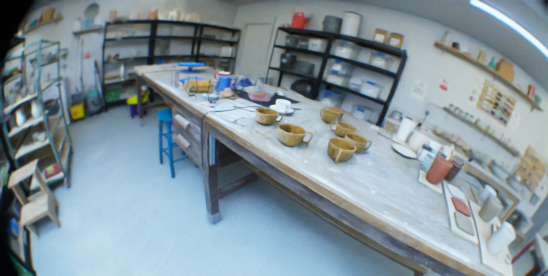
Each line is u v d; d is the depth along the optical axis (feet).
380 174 1.951
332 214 1.674
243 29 12.018
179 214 3.870
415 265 2.556
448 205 1.562
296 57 9.591
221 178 5.474
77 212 2.419
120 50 6.988
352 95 9.158
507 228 0.850
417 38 6.075
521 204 3.974
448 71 5.757
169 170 5.120
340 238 4.353
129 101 6.911
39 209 1.143
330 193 1.527
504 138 4.616
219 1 10.156
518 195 3.126
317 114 3.545
